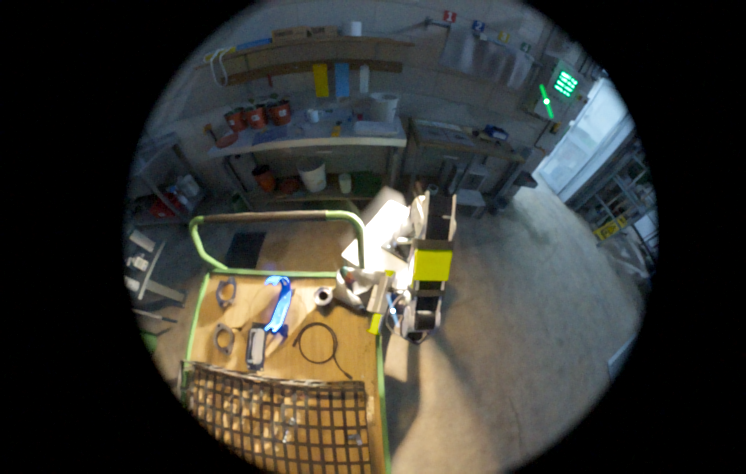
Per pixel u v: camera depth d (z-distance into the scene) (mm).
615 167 1619
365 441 300
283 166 1597
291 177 1620
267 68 815
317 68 883
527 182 1700
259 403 309
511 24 629
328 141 1000
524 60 761
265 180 1350
